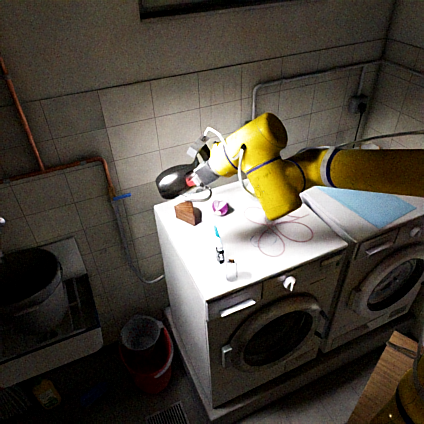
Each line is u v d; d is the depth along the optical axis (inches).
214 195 65.41
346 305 67.49
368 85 74.63
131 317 79.88
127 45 51.28
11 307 52.91
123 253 72.47
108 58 51.20
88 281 69.15
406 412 29.51
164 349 83.57
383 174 30.38
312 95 69.97
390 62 70.07
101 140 57.31
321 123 75.11
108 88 53.28
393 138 75.07
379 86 74.52
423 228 62.48
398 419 30.85
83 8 46.60
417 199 62.88
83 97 52.52
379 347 84.46
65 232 64.07
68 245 65.31
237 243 55.68
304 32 61.85
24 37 45.71
